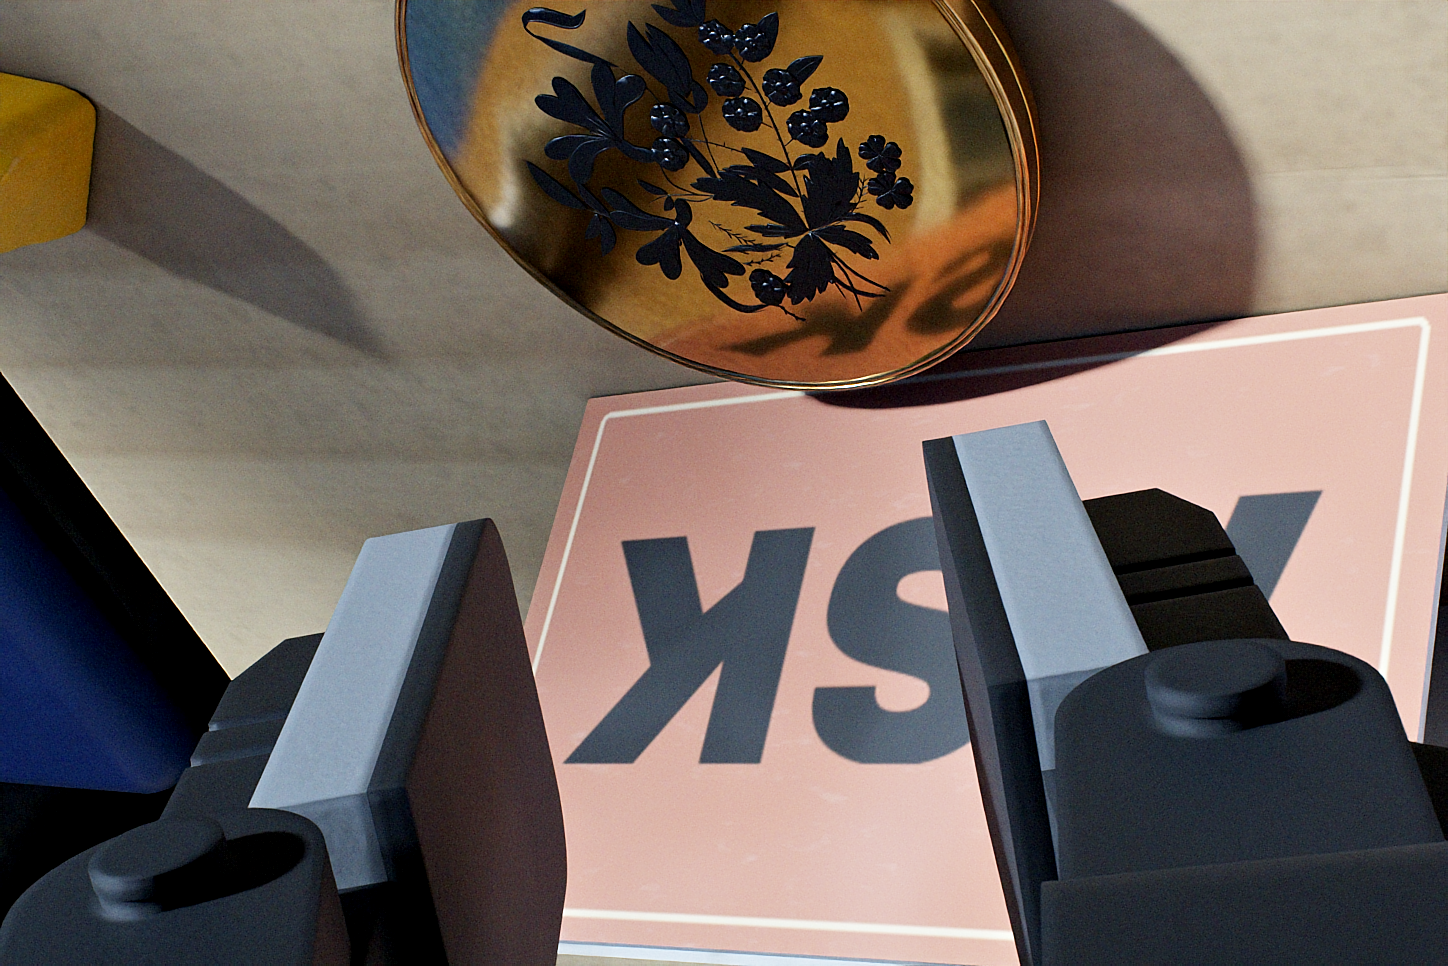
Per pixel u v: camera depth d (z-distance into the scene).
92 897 0.090
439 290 0.344
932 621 0.290
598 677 0.319
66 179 0.351
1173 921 0.064
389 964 0.096
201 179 0.347
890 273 0.285
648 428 0.336
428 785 0.101
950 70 0.260
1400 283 0.272
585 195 0.296
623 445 0.338
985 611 0.103
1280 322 0.281
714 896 0.290
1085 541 0.108
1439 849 0.065
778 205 0.283
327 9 0.311
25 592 0.596
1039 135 0.270
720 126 0.277
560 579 0.333
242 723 0.118
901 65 0.261
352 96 0.321
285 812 0.094
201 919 0.086
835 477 0.311
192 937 0.085
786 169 0.278
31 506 0.606
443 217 0.331
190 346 0.380
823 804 0.287
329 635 0.115
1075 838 0.080
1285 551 0.266
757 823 0.292
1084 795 0.082
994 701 0.095
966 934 0.267
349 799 0.097
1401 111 0.255
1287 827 0.078
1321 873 0.065
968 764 0.278
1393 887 0.063
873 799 0.283
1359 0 0.248
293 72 0.322
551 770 0.136
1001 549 0.109
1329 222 0.270
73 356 0.395
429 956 0.099
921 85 0.262
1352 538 0.262
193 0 0.320
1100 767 0.084
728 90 0.273
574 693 0.321
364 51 0.314
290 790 0.098
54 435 0.416
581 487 0.339
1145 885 0.066
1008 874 0.110
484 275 0.337
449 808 0.105
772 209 0.284
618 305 0.310
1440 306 0.269
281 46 0.319
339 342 0.363
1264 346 0.281
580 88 0.283
